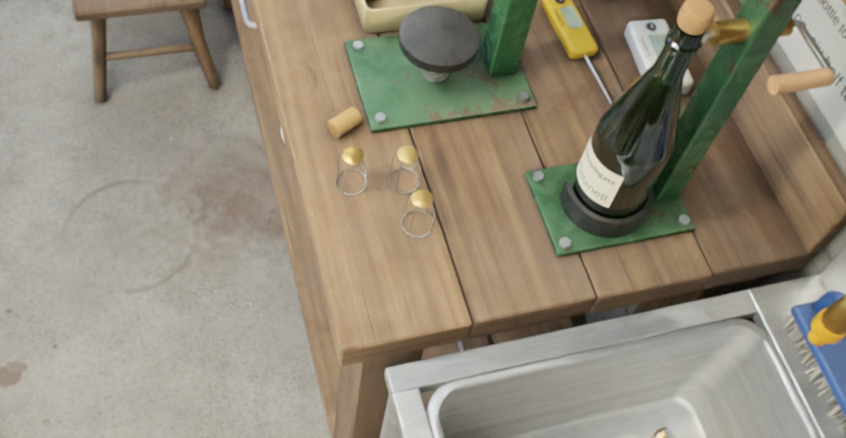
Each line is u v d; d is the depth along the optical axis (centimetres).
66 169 208.7
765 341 106.0
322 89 115.1
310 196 106.4
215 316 194.0
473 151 112.8
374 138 112.0
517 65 117.9
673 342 105.1
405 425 95.2
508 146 113.9
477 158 112.3
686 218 109.8
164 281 196.8
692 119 99.3
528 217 108.6
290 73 115.8
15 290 191.5
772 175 114.7
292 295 198.9
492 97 116.8
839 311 72.4
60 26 230.8
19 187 204.7
